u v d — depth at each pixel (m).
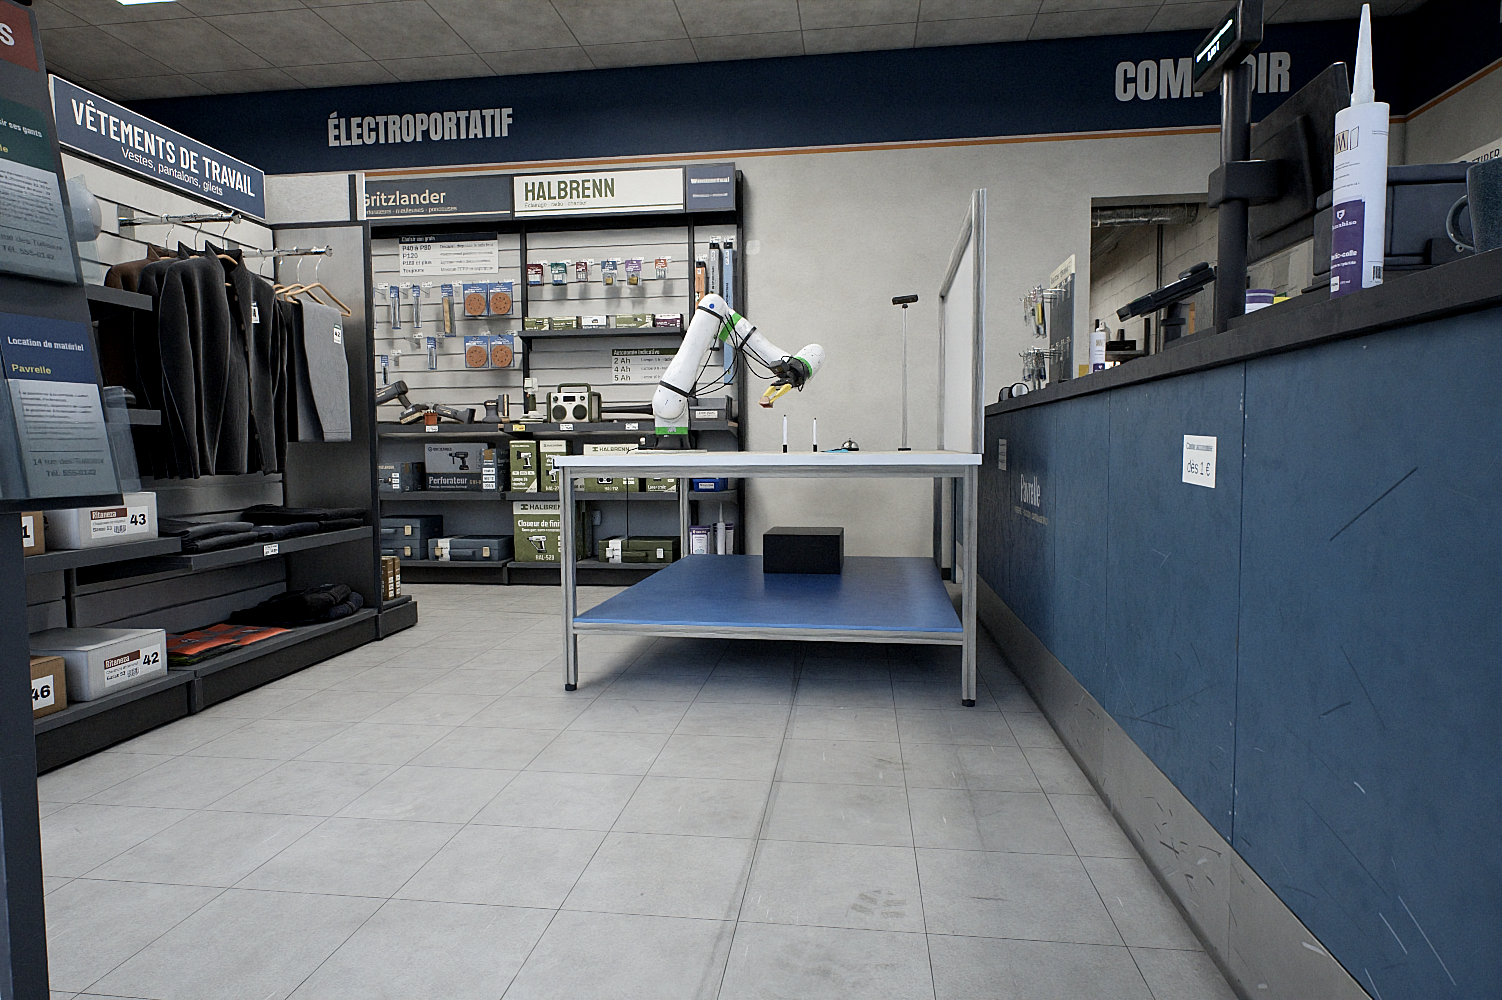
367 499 3.523
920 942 1.361
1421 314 0.802
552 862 1.633
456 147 5.237
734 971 1.290
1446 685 0.787
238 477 3.300
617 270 5.115
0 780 0.965
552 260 5.165
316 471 3.545
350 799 1.934
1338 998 0.961
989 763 2.122
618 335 5.065
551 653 3.291
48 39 4.677
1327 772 0.986
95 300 2.407
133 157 2.830
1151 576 1.578
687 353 3.415
